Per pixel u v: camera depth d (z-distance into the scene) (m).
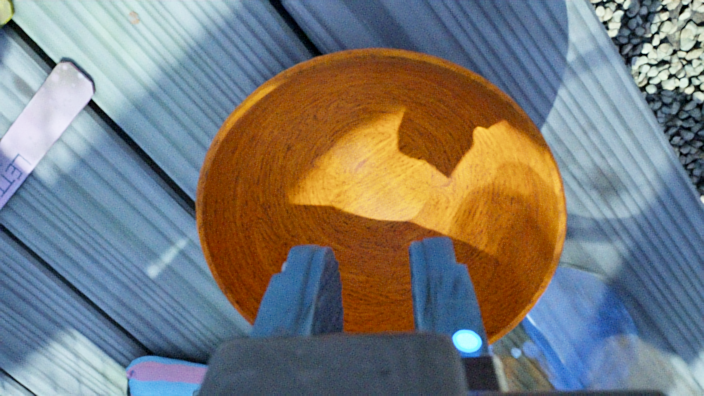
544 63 0.174
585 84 0.175
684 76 0.923
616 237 0.202
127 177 0.213
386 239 0.202
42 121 0.202
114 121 0.210
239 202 0.175
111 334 0.258
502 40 0.172
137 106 0.197
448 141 0.176
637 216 0.196
